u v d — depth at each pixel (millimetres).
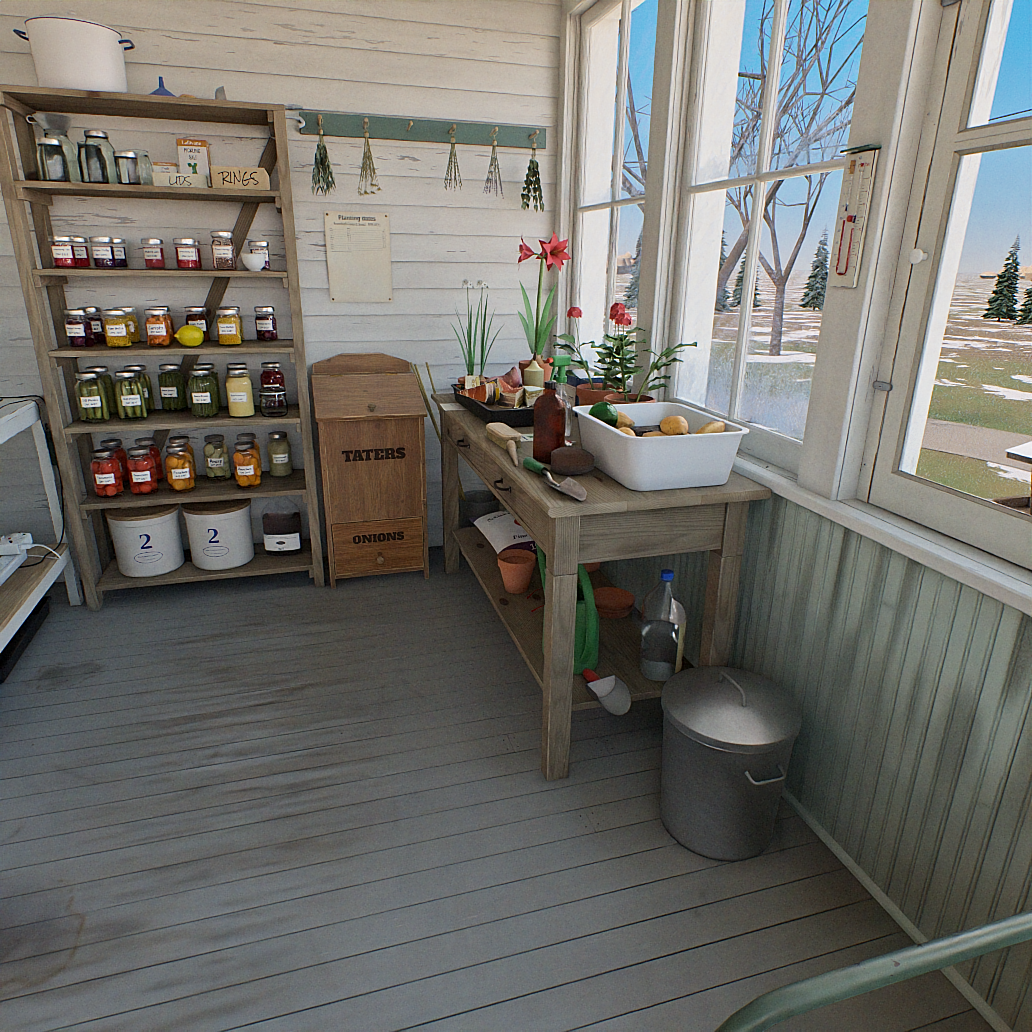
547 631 1716
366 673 2300
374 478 2793
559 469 1754
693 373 2194
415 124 2732
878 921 1451
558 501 1578
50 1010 1257
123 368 2733
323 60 2600
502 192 2857
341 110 2663
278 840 1632
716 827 1564
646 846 1631
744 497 1675
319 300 2858
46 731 1996
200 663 2343
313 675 2285
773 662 1804
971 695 1255
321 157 2640
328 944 1386
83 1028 1228
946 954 713
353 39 2604
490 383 2395
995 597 1157
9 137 2194
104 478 2573
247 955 1361
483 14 2699
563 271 3029
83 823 1673
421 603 2778
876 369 1470
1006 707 1191
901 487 1438
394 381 2893
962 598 1256
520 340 3149
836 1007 1282
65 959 1348
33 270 2284
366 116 2676
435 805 1745
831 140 1562
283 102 2604
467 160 2849
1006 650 1183
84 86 2198
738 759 1486
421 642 2493
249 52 2530
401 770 1863
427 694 2193
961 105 1243
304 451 2712
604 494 1631
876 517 1447
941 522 1353
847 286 1435
